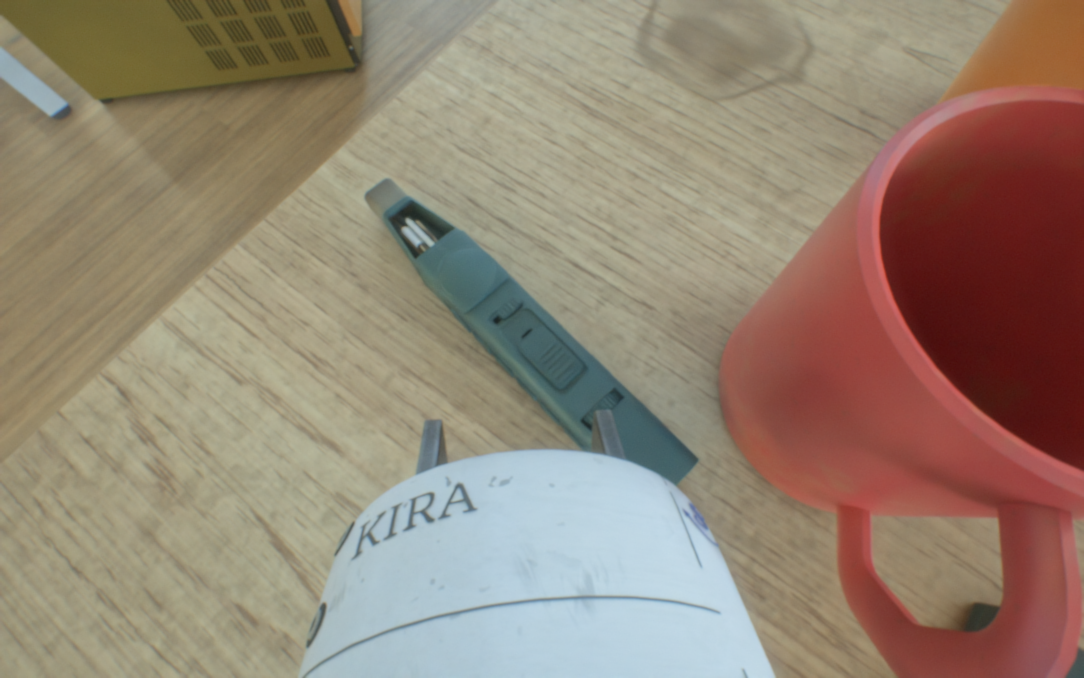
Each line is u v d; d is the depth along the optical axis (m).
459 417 0.179
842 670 0.149
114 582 0.163
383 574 0.076
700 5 0.245
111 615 0.160
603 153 0.216
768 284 0.193
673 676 0.061
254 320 0.194
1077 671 0.131
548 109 0.225
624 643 0.063
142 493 0.172
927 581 0.157
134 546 0.167
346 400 0.182
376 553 0.080
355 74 1.235
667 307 0.191
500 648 0.062
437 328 0.190
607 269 0.197
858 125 0.218
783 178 0.209
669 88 0.228
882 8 0.241
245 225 1.094
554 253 0.200
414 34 1.277
